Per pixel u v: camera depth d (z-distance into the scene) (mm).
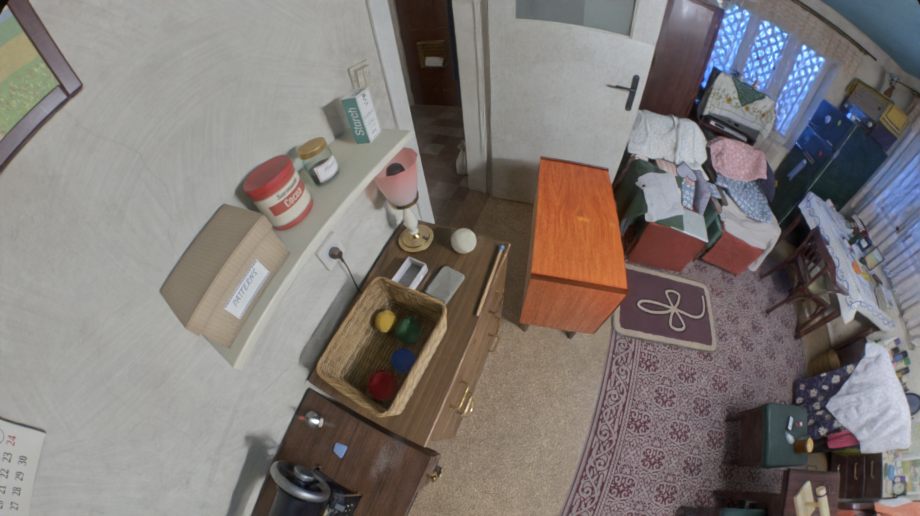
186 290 275
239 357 320
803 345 1221
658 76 1491
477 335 872
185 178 294
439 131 2871
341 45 471
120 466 191
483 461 1266
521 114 1502
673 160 1440
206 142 306
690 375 1337
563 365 1491
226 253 299
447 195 2266
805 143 1153
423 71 2870
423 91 3139
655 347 1466
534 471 1213
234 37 249
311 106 491
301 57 399
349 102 469
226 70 273
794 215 1510
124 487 186
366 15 477
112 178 169
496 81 1352
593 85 1183
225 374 471
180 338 351
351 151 552
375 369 750
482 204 2171
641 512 992
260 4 248
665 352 1439
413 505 1159
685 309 1558
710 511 714
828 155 882
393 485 613
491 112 1549
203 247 316
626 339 1517
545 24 972
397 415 687
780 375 1168
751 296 1532
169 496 287
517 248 1928
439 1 1989
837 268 848
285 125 452
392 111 760
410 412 690
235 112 333
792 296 1162
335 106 555
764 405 835
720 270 1687
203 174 325
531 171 1865
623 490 1080
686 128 1320
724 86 1199
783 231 1720
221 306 300
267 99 383
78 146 101
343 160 535
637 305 1616
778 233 1166
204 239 326
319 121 533
